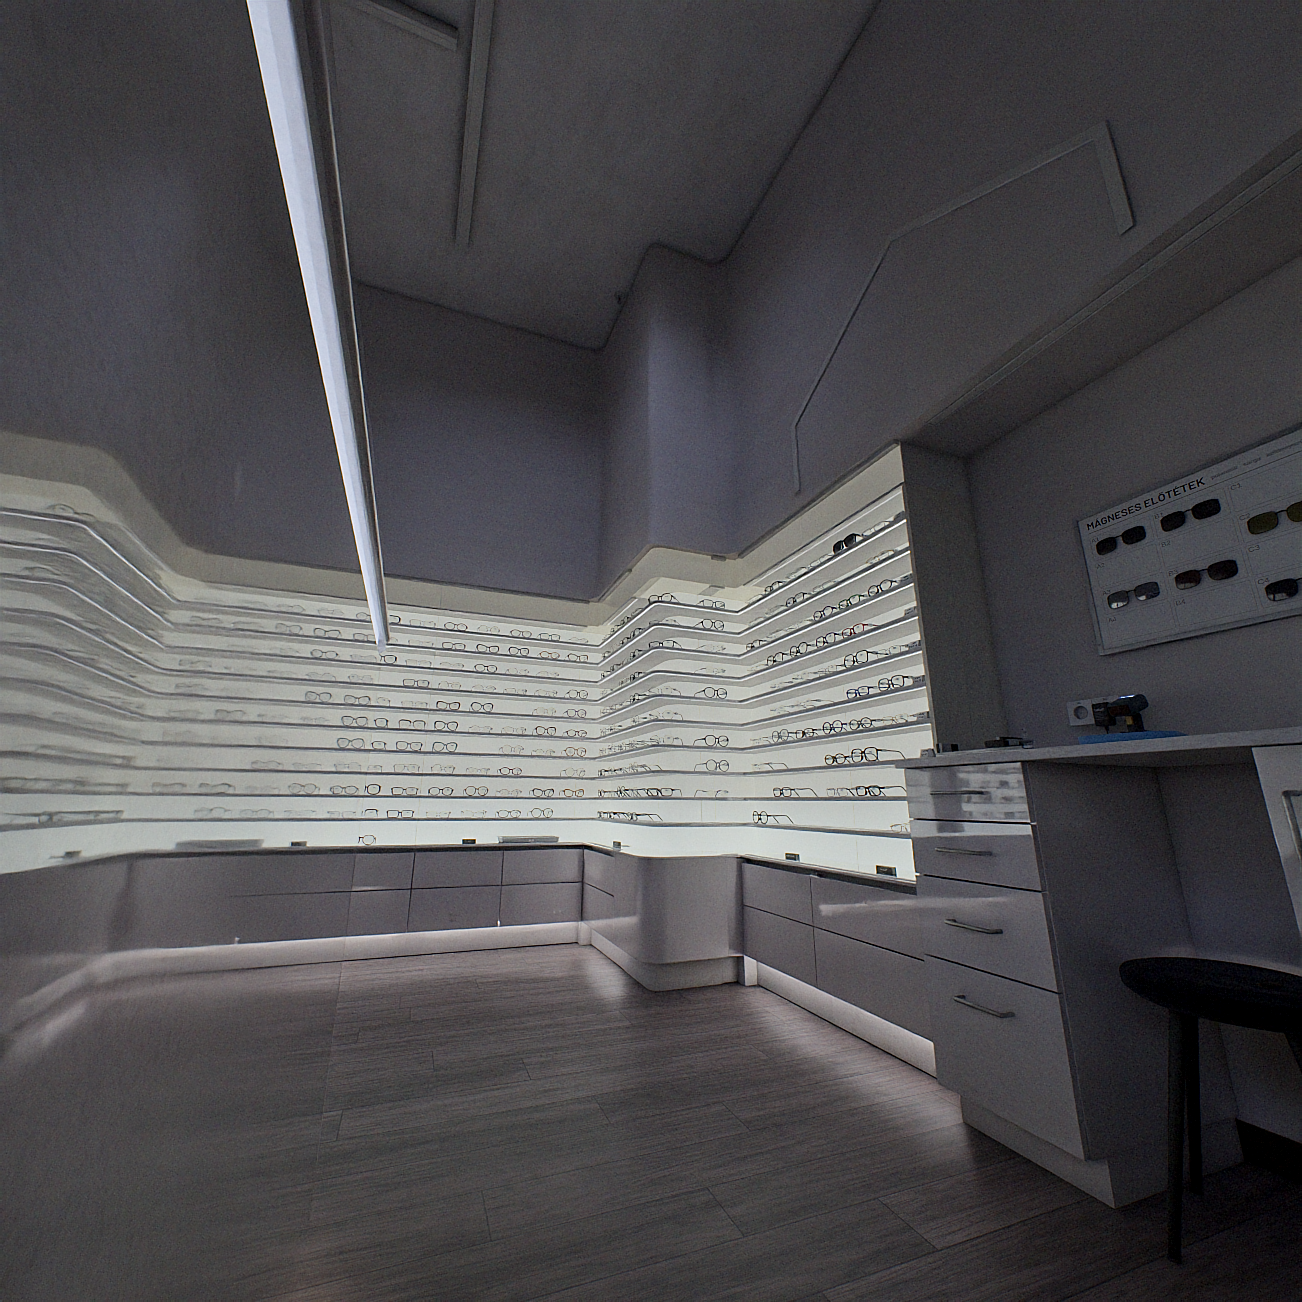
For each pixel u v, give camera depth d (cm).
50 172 11.6
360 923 288.3
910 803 163.6
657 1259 101.5
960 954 144.5
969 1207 115.2
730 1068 174.7
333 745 61.3
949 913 148.6
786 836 275.2
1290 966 126.0
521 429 391.0
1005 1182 123.0
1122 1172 117.9
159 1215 24.3
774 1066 176.3
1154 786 150.5
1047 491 190.6
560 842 334.8
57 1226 16.3
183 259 17.5
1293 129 113.9
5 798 12.3
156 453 17.1
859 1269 99.7
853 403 230.1
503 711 361.9
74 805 14.9
